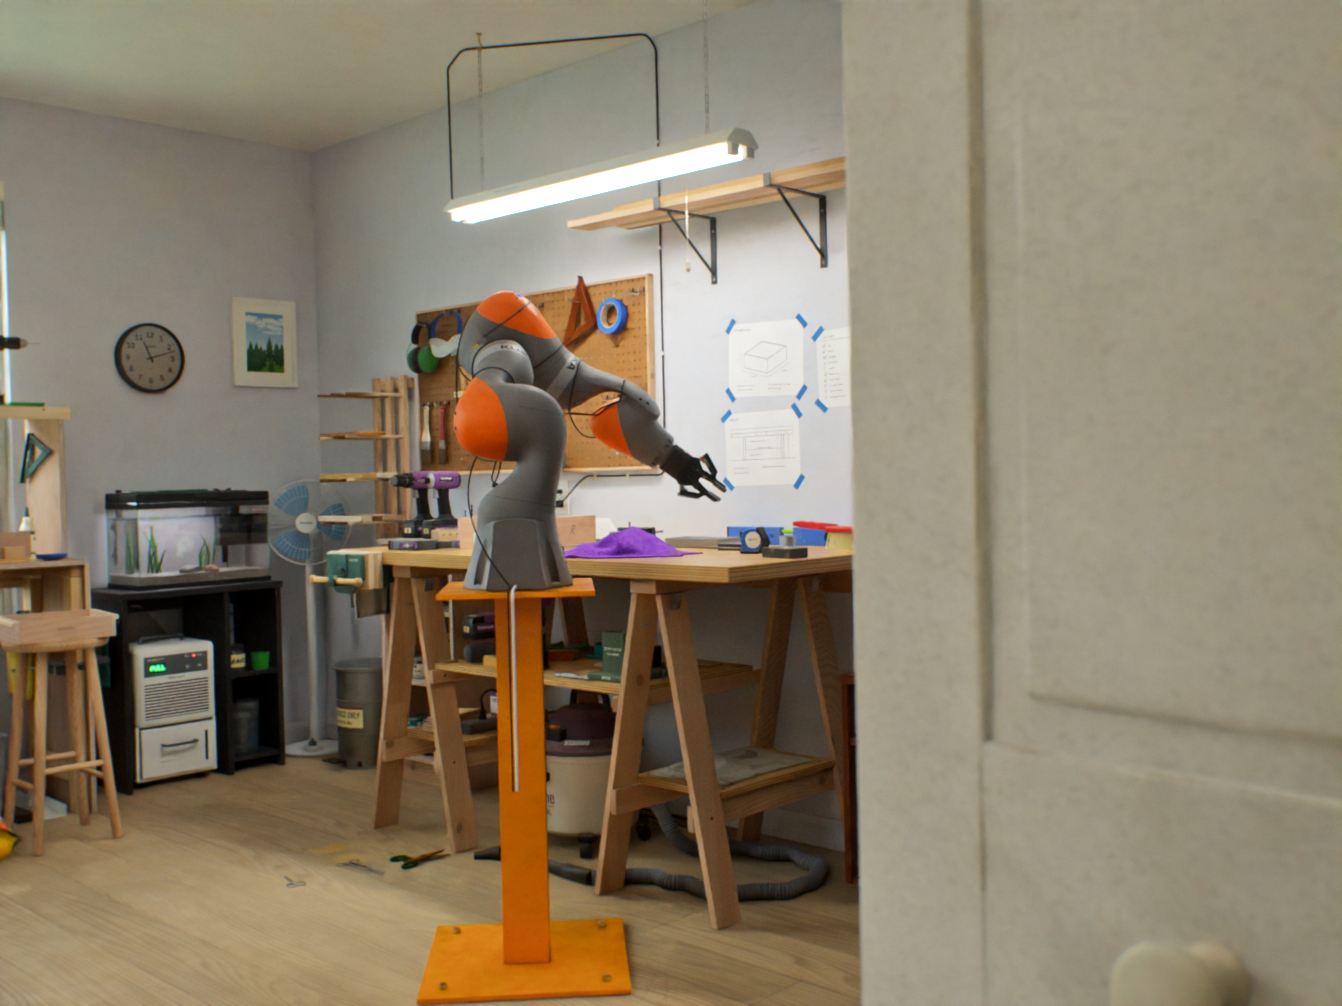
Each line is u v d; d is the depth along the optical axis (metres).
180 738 4.777
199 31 4.031
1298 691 0.387
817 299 3.767
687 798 4.156
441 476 4.701
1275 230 0.388
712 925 3.136
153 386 5.026
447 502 4.731
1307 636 0.384
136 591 4.683
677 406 4.152
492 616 3.870
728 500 4.019
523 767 2.903
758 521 3.940
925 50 0.487
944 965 0.493
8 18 3.882
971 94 0.473
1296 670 0.387
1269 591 0.393
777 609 3.702
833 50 3.703
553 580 2.888
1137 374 0.425
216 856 3.842
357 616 4.208
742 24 3.926
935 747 0.493
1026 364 0.458
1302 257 0.382
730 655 4.032
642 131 4.221
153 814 4.345
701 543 3.753
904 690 0.504
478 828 4.082
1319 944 0.383
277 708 5.047
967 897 0.483
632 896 3.394
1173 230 0.413
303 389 5.511
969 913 0.483
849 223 0.519
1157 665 0.422
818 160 3.750
